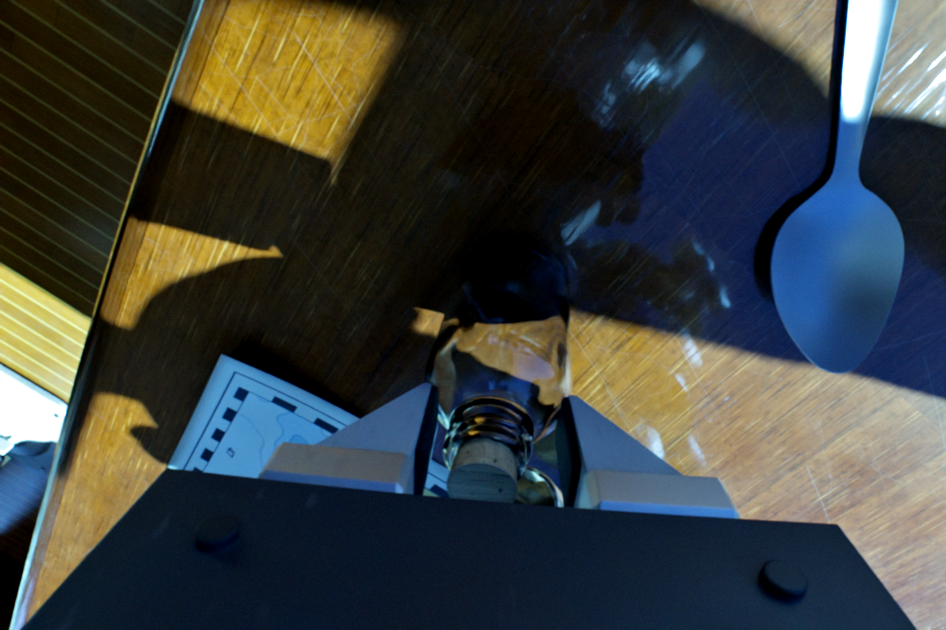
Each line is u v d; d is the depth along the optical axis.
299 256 0.207
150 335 0.236
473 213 0.190
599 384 0.218
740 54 0.155
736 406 0.214
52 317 1.416
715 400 0.214
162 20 1.008
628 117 0.168
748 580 0.073
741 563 0.076
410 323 0.215
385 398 0.235
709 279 0.190
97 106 1.109
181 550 0.071
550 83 0.166
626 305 0.199
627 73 0.162
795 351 0.199
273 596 0.066
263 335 0.228
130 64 1.057
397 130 0.179
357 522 0.079
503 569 0.073
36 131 1.155
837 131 0.159
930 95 0.152
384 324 0.217
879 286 0.173
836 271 0.179
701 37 0.154
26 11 1.028
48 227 1.275
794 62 0.154
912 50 0.147
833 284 0.180
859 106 0.155
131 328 0.236
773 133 0.164
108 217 1.239
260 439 0.257
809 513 0.237
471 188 0.186
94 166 1.179
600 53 0.160
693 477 0.102
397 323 0.216
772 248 0.175
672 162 0.173
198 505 0.080
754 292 0.190
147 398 0.256
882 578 0.253
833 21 0.147
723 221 0.179
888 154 0.162
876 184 0.167
